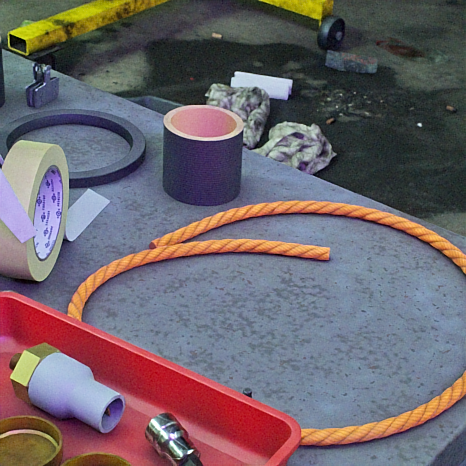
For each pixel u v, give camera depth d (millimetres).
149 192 850
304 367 688
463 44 3224
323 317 730
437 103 2905
